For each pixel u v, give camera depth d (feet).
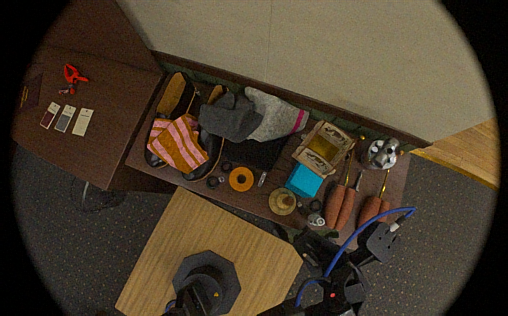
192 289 1.686
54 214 4.968
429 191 5.015
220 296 1.848
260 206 2.108
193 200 2.282
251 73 1.983
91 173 2.185
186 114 2.001
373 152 1.924
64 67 2.463
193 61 2.099
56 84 2.415
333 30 1.208
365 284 1.066
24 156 5.287
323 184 2.145
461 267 4.606
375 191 2.126
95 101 2.352
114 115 2.312
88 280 4.655
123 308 2.058
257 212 2.097
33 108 2.358
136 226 4.919
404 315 4.438
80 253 4.783
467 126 1.470
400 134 1.981
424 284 4.572
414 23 0.946
